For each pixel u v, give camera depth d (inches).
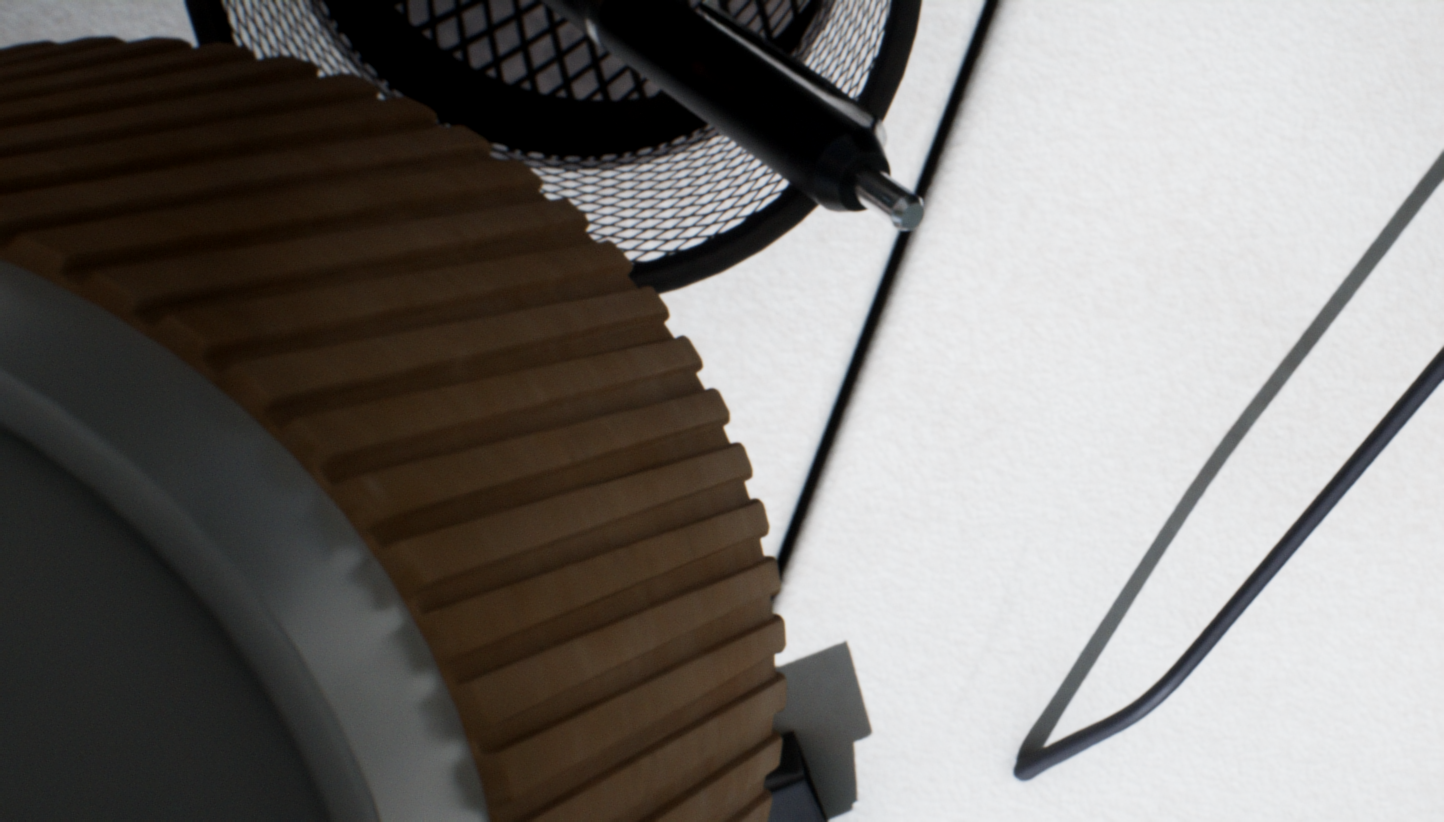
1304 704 17.51
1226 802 17.58
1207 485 16.93
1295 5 16.19
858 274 16.06
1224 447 16.88
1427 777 17.86
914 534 16.59
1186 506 16.94
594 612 6.27
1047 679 17.06
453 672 5.07
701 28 12.07
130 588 4.41
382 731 4.61
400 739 4.68
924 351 16.28
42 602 4.38
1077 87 16.03
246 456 4.77
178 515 4.34
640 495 7.01
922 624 16.77
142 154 6.01
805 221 15.90
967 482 16.57
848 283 16.06
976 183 16.06
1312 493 17.10
